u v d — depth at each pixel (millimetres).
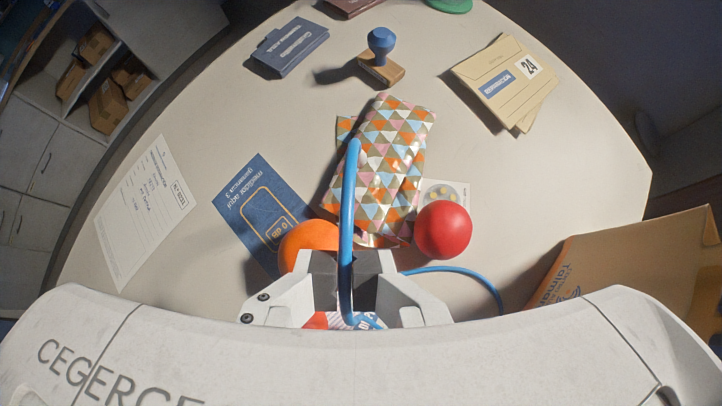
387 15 340
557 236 255
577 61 926
